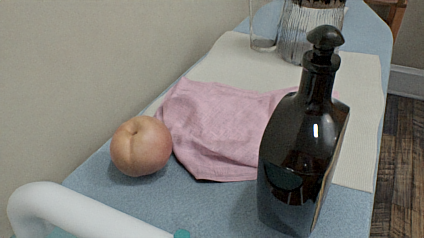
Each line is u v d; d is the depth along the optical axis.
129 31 0.607
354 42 0.804
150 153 0.409
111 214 0.254
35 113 0.468
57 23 0.463
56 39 0.469
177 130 0.515
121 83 0.624
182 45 0.795
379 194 1.567
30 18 0.425
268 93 0.615
